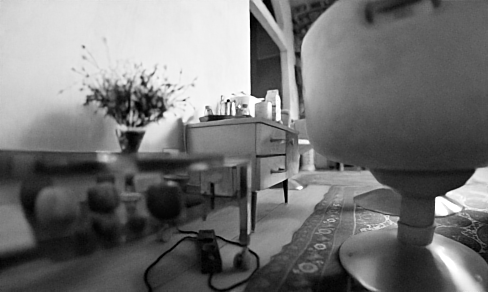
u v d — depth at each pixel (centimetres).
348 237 60.5
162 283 38.4
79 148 47.7
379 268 35.5
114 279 36.5
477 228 43.1
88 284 32.3
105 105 39.8
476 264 25.0
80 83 47.9
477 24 15.7
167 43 78.1
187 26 88.7
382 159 30.7
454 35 18.0
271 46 363.9
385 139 27.5
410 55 22.8
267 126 72.9
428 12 20.3
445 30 18.8
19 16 30.2
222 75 115.2
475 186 95.2
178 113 83.9
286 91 329.4
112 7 54.5
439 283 24.5
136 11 63.3
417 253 33.8
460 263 26.4
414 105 22.8
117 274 38.7
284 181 111.3
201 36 98.3
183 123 86.4
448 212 61.8
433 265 28.8
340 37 33.8
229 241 62.9
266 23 256.4
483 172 142.4
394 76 24.9
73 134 46.3
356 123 31.5
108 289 32.5
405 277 29.7
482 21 15.2
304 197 127.4
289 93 326.4
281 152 86.7
